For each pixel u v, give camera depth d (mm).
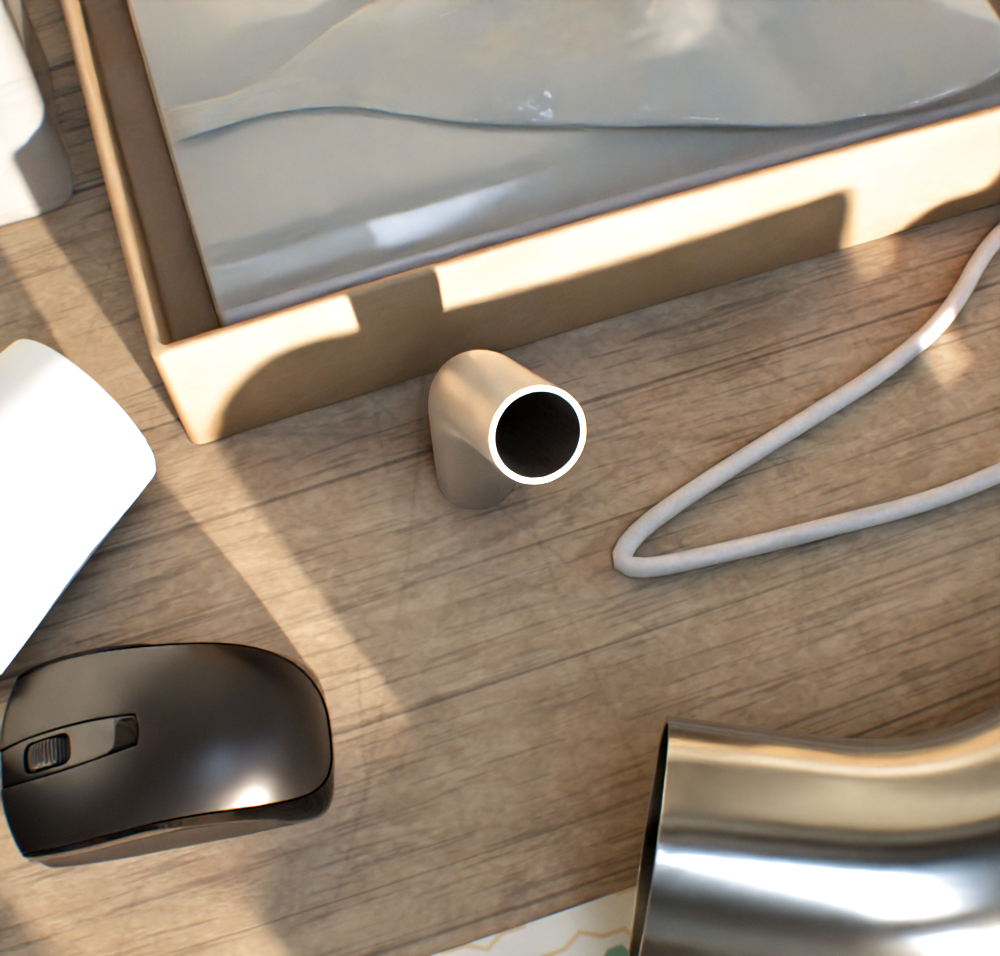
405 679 446
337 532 467
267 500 473
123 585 461
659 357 492
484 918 415
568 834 425
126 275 511
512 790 431
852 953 342
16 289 510
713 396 485
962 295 493
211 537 468
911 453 475
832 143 489
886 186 479
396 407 486
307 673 434
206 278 473
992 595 453
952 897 341
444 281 443
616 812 427
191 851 425
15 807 416
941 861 343
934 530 463
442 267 438
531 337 491
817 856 345
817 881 343
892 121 491
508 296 463
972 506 466
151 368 494
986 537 462
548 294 470
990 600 452
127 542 467
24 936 414
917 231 512
